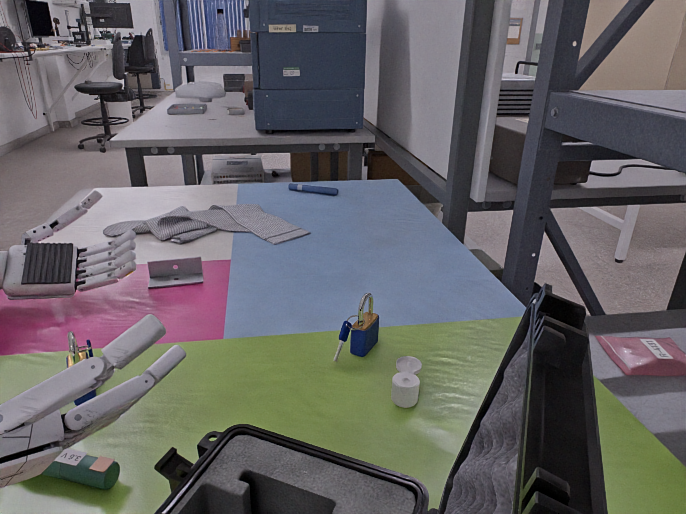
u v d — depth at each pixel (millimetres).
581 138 752
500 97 1174
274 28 1332
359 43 1381
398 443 465
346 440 467
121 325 646
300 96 1415
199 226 934
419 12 1258
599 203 1070
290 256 852
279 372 560
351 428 482
